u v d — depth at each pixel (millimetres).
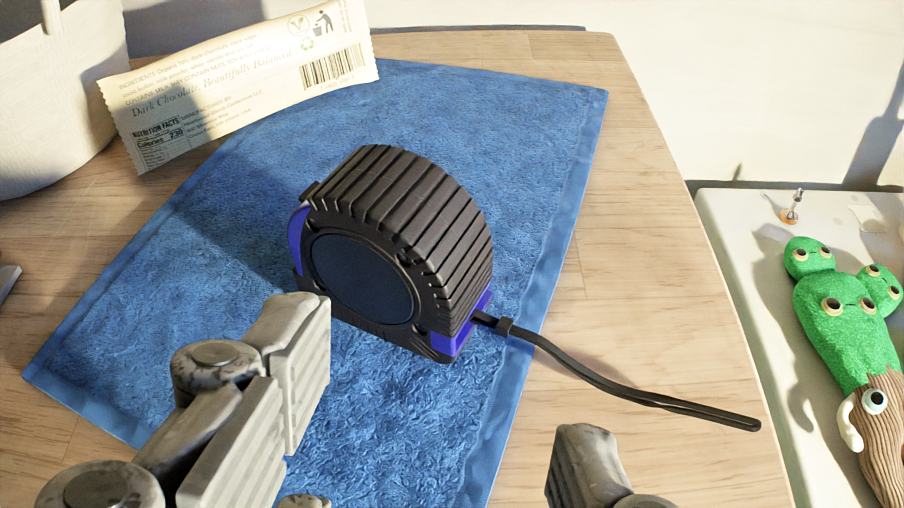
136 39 441
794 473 314
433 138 307
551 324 222
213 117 303
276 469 85
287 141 312
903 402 296
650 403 185
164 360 210
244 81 301
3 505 165
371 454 182
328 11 310
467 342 212
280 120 328
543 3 421
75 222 280
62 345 215
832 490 293
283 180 287
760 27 418
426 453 181
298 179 287
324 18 310
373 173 177
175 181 299
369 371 205
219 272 243
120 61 327
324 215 177
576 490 105
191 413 73
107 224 277
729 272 439
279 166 296
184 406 81
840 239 450
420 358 208
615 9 421
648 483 172
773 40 425
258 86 308
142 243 259
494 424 188
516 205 266
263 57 301
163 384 202
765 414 185
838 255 436
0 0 348
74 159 310
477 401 195
